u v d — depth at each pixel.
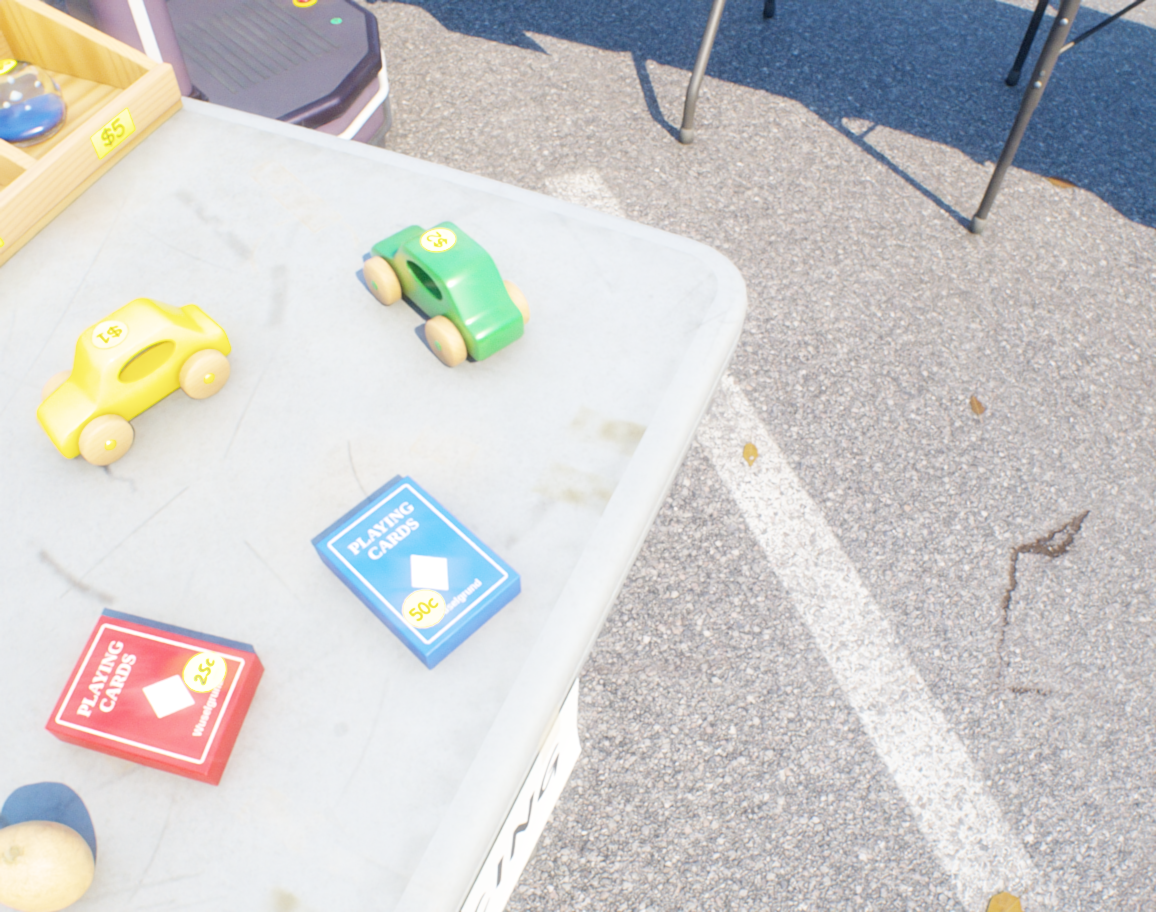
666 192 1.851
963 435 1.516
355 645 0.494
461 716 0.473
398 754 0.460
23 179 0.652
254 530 0.533
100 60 0.751
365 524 0.514
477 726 0.470
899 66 2.154
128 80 0.757
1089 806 1.167
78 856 0.395
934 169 1.922
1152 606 1.337
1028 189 1.896
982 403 1.556
